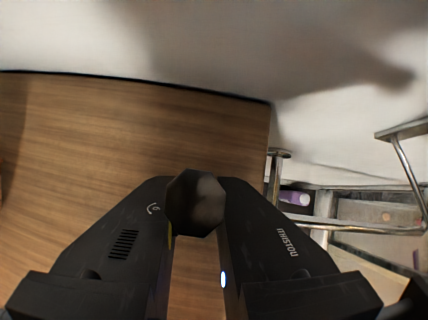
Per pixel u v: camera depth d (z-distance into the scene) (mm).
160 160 159
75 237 151
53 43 117
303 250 70
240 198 99
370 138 199
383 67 92
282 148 328
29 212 149
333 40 86
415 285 51
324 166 415
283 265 64
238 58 119
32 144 154
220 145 163
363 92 121
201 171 72
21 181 150
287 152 329
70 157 155
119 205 88
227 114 165
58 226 150
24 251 146
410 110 122
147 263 61
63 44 119
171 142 161
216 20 91
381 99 122
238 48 110
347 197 769
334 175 515
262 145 165
